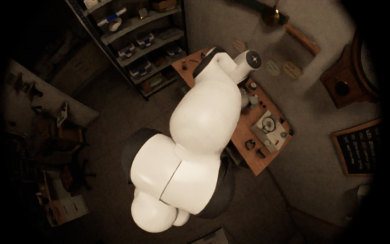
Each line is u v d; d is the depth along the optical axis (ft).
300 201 2.680
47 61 3.689
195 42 4.032
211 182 0.446
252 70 1.045
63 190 3.772
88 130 5.692
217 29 2.595
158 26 3.765
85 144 4.989
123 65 3.342
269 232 3.318
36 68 3.136
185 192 0.429
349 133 0.762
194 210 0.430
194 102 0.445
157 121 5.583
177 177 0.449
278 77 1.963
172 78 5.802
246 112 2.451
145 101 5.991
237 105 0.536
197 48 4.228
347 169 0.806
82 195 4.341
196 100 0.452
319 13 0.469
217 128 0.404
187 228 3.872
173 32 3.718
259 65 1.006
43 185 2.205
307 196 2.246
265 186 4.246
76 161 5.064
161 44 3.540
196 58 3.050
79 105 4.294
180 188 0.433
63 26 3.018
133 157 0.481
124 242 3.478
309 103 1.514
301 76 1.426
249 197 4.168
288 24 0.980
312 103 1.444
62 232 2.913
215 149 0.440
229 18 1.991
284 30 1.181
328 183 1.359
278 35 1.353
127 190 4.551
